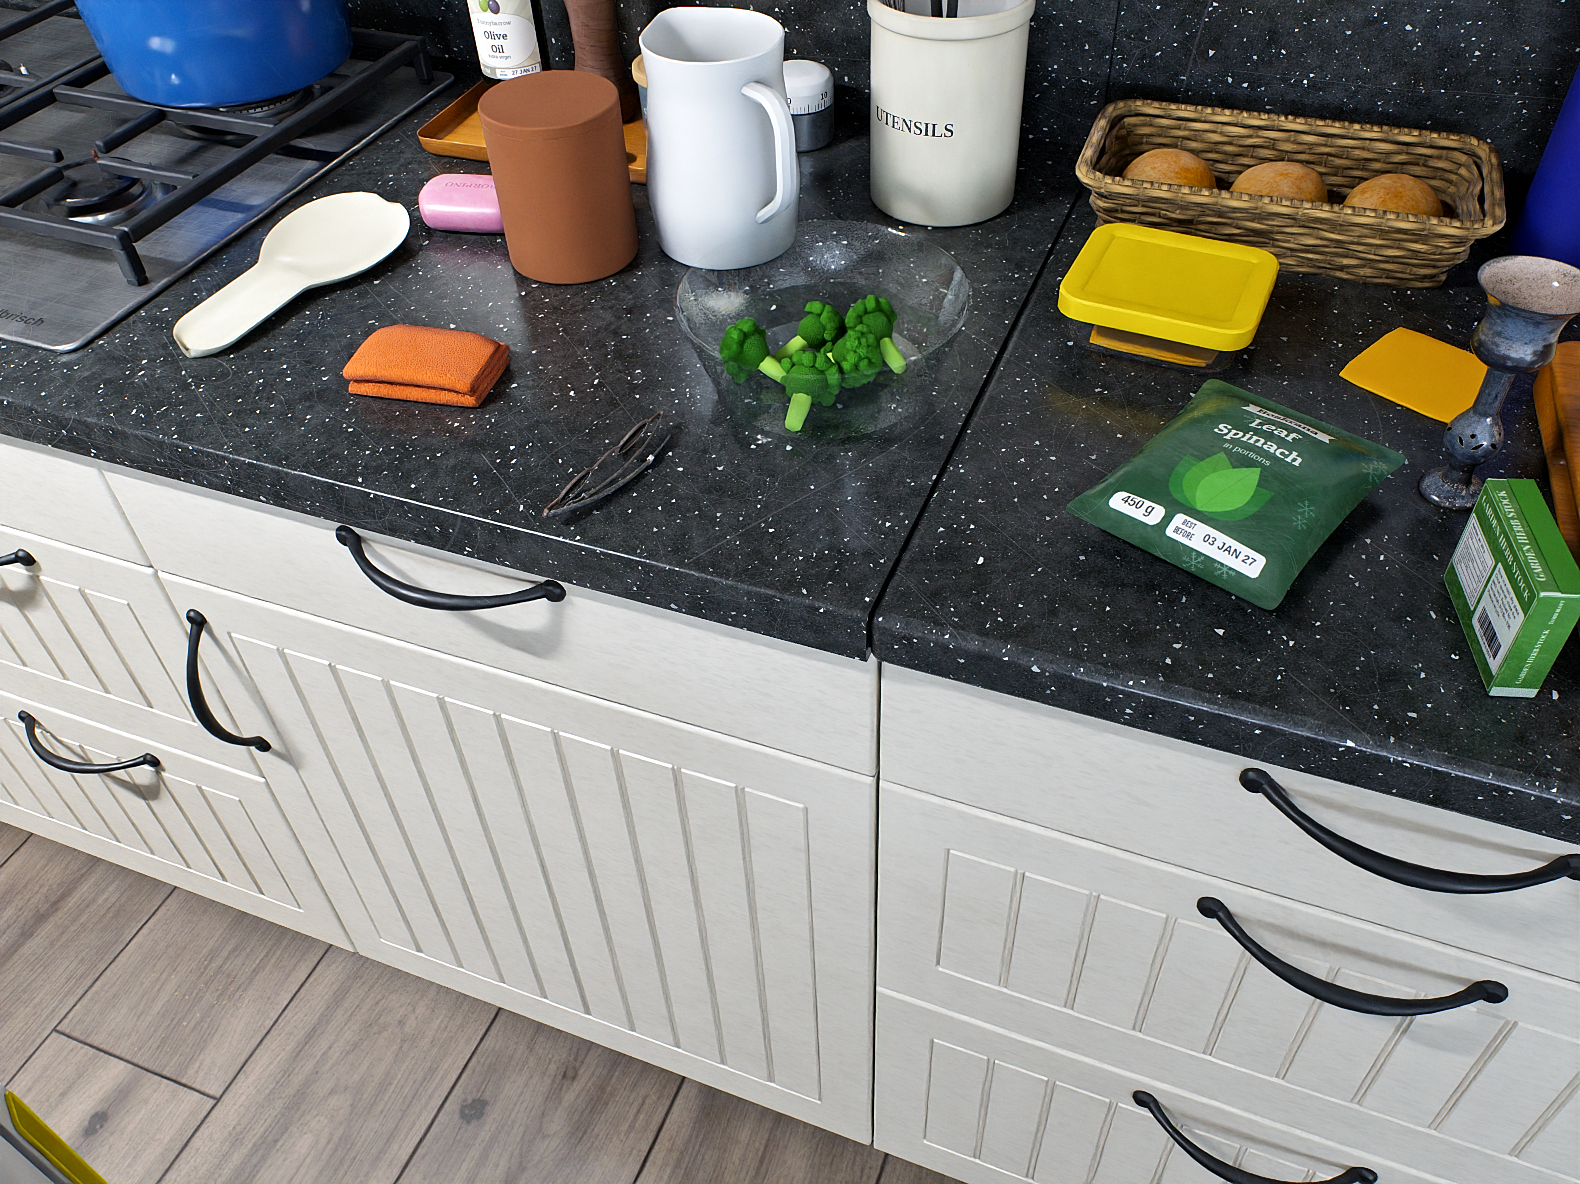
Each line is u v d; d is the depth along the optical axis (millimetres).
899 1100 1139
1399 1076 834
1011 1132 1099
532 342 904
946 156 964
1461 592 680
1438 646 670
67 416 858
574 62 1230
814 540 744
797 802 880
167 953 1587
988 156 972
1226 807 722
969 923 902
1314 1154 938
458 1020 1511
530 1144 1403
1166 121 1010
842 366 819
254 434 834
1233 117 994
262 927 1609
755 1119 1416
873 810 857
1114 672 664
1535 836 651
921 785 815
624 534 753
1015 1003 953
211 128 1155
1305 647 672
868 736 801
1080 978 900
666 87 886
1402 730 631
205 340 907
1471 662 662
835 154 1105
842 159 1098
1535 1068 777
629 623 814
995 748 763
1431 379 837
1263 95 1019
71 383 883
